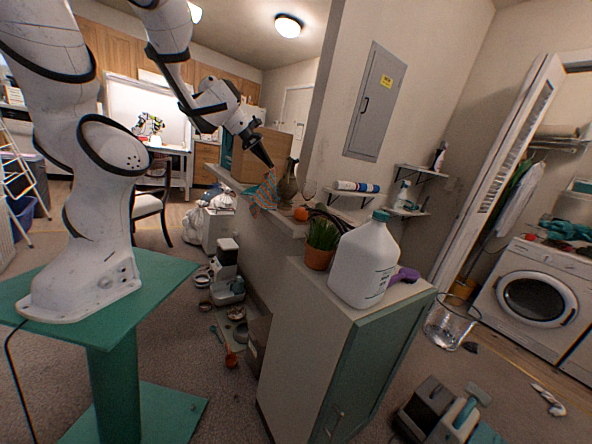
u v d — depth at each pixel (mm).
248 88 4326
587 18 1389
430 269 2164
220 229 2118
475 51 1787
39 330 435
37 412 906
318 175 1406
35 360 1073
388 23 1247
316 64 3353
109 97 3014
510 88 1669
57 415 909
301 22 2481
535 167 1950
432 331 1855
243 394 1116
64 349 1143
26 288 516
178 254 2133
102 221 494
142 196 1992
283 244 1395
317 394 693
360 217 1831
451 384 1423
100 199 470
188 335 1357
